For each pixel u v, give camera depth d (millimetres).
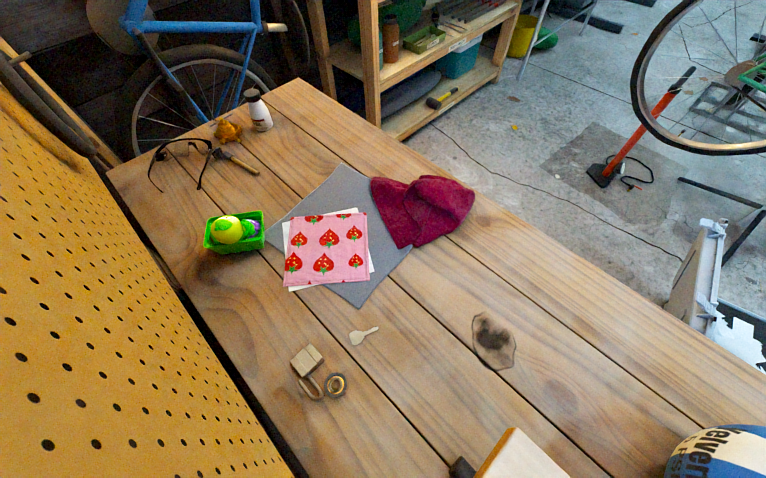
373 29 1364
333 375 502
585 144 2113
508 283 594
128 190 750
